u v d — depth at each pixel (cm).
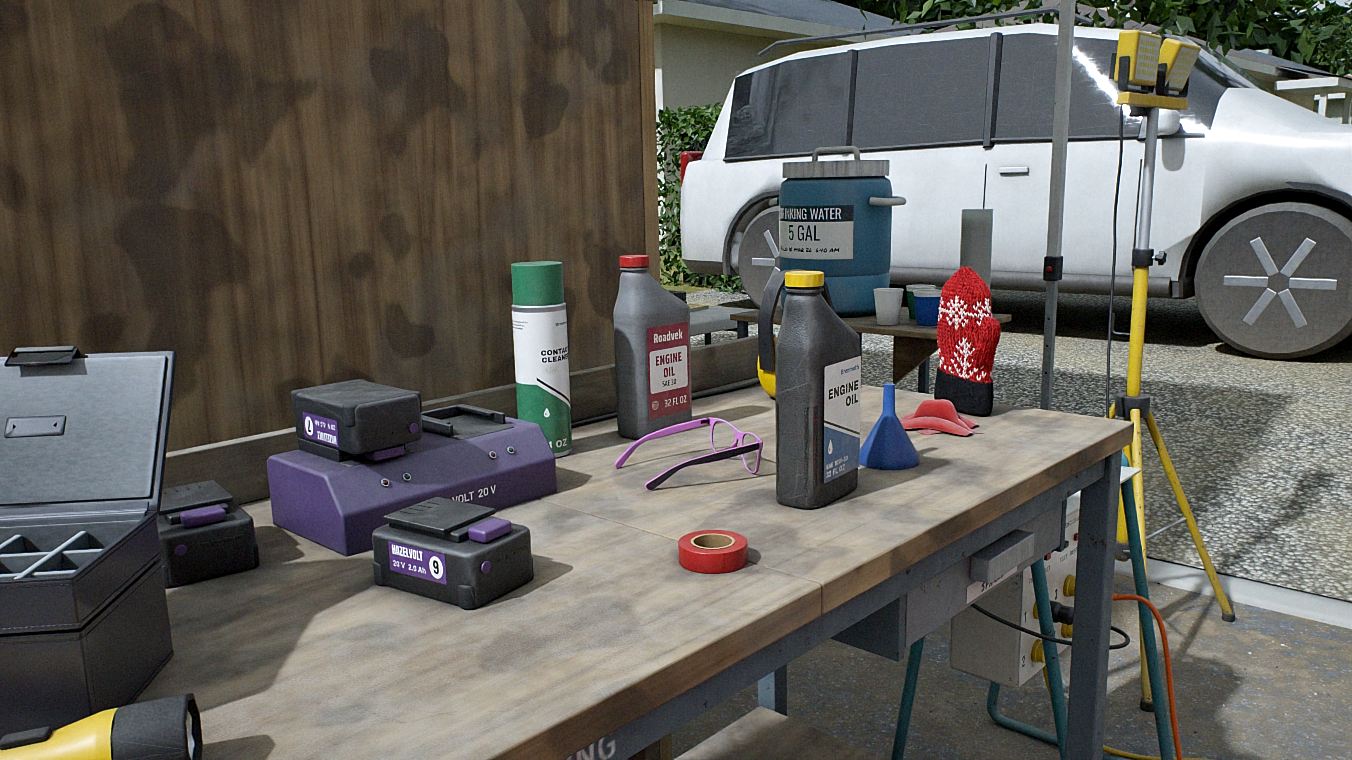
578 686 69.3
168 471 105.0
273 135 130.8
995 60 551.0
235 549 90.7
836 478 106.8
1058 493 126.7
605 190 174.1
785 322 102.9
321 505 96.0
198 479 107.3
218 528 89.6
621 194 177.0
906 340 289.7
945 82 572.5
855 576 89.7
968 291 142.3
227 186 127.3
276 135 131.1
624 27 172.8
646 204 181.7
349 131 138.4
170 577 87.9
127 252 119.8
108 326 119.3
